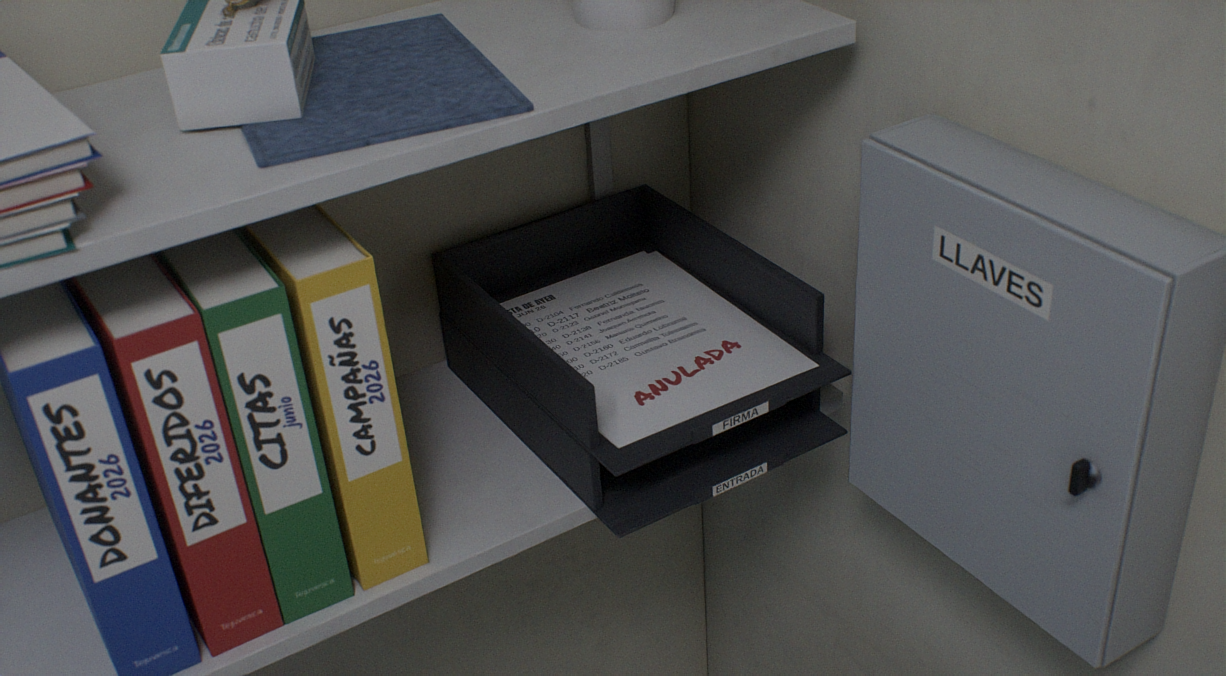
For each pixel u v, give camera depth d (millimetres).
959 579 1299
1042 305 962
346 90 1029
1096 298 915
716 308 1317
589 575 1673
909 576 1373
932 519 1168
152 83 1080
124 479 941
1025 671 1257
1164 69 900
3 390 1162
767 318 1288
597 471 1150
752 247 1421
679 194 1482
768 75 1292
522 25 1148
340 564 1079
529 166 1358
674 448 1129
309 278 951
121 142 977
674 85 1035
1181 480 985
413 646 1562
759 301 1290
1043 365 982
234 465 985
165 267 1003
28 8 1040
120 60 1095
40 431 891
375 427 1039
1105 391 937
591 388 1102
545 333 1297
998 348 1019
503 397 1274
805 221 1321
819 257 1321
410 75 1048
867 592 1454
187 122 975
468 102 992
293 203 904
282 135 959
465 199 1333
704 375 1217
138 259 997
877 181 1077
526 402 1224
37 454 897
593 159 1382
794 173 1309
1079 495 996
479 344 1285
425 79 1039
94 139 985
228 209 880
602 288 1365
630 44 1090
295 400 988
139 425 929
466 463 1247
